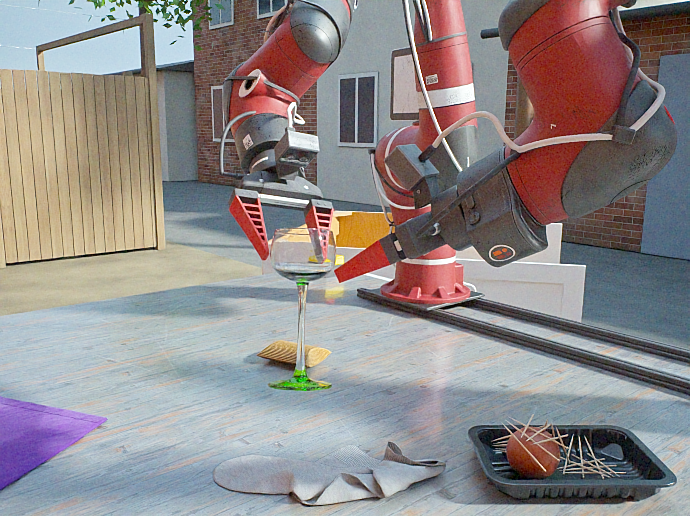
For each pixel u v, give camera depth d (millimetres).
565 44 536
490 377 1092
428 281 1473
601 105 527
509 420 931
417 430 897
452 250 1491
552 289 2218
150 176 6933
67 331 1322
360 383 1061
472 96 1224
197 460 812
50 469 790
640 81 536
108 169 6635
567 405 984
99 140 6533
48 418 916
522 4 553
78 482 761
